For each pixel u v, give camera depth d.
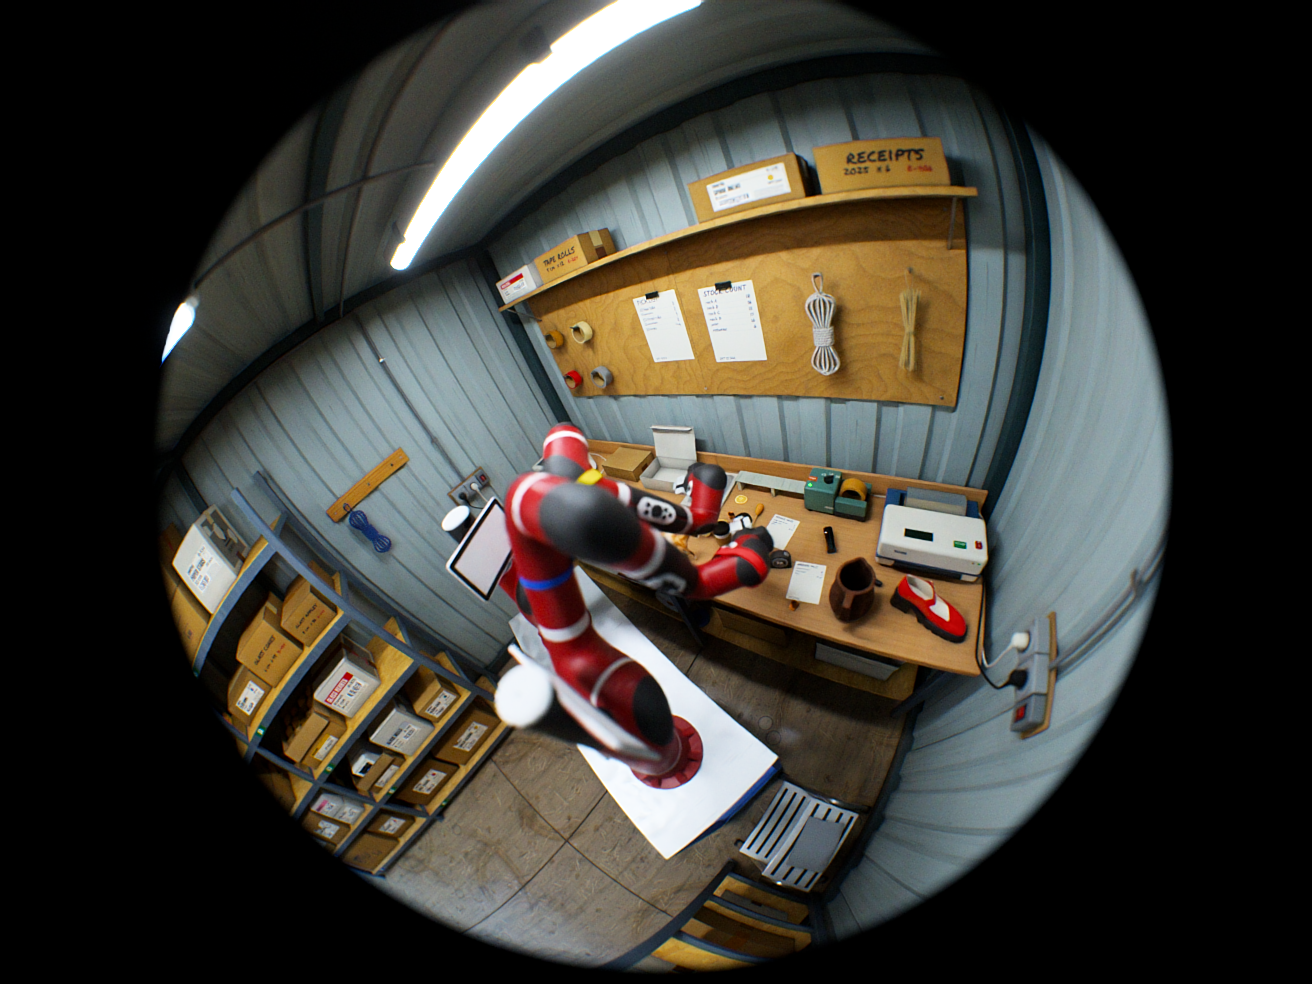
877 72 0.330
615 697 0.516
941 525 0.801
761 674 1.522
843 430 1.168
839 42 0.277
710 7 0.204
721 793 0.567
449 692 1.267
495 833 1.033
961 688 0.701
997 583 0.722
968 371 0.746
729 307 1.071
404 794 0.983
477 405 1.724
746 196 0.653
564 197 1.087
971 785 0.357
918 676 1.170
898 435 1.032
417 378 1.425
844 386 1.027
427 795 1.095
